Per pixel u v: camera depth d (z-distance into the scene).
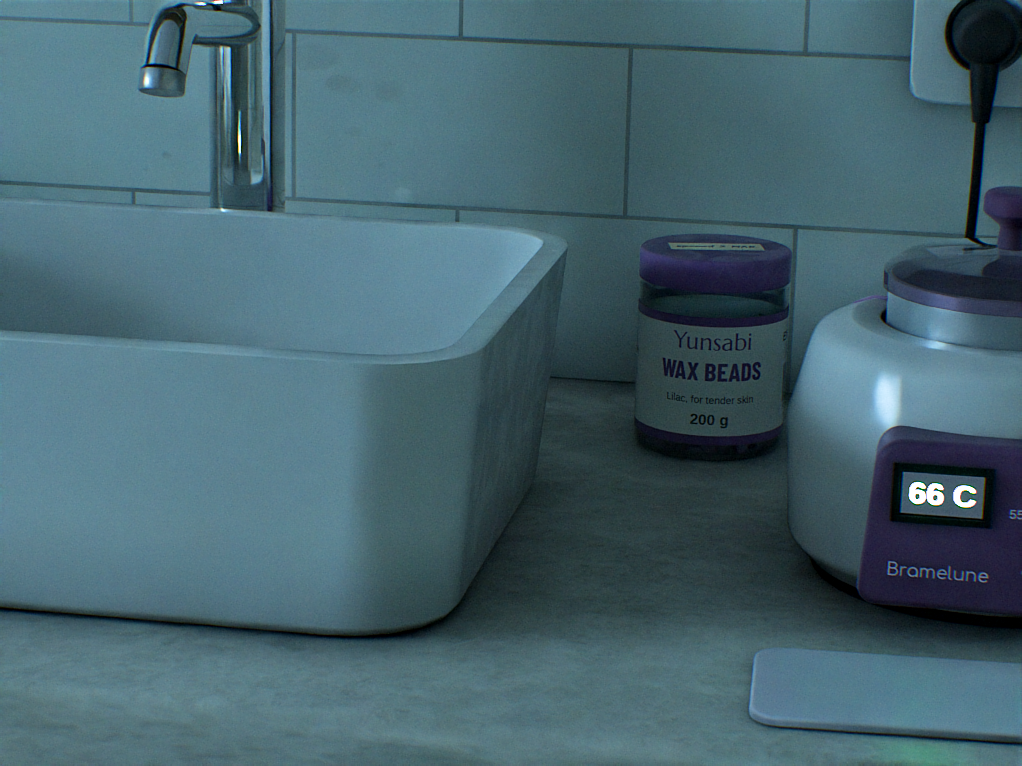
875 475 1.062
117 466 1.047
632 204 1.472
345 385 1.017
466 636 1.067
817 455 1.117
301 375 1.019
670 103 1.454
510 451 1.172
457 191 1.489
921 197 1.441
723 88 1.446
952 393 1.069
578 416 1.422
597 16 1.449
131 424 1.040
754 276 1.314
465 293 1.304
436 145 1.484
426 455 1.034
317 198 1.505
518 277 1.179
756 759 0.951
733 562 1.173
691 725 0.976
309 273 1.317
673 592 1.129
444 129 1.481
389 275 1.309
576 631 1.076
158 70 1.231
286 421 1.027
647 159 1.464
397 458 1.029
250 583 1.054
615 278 1.484
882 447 1.061
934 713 0.982
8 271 1.345
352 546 1.041
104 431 1.043
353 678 1.016
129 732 0.992
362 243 1.309
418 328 1.311
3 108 1.526
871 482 1.090
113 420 1.041
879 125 1.436
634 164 1.466
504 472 1.163
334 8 1.476
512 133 1.474
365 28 1.475
